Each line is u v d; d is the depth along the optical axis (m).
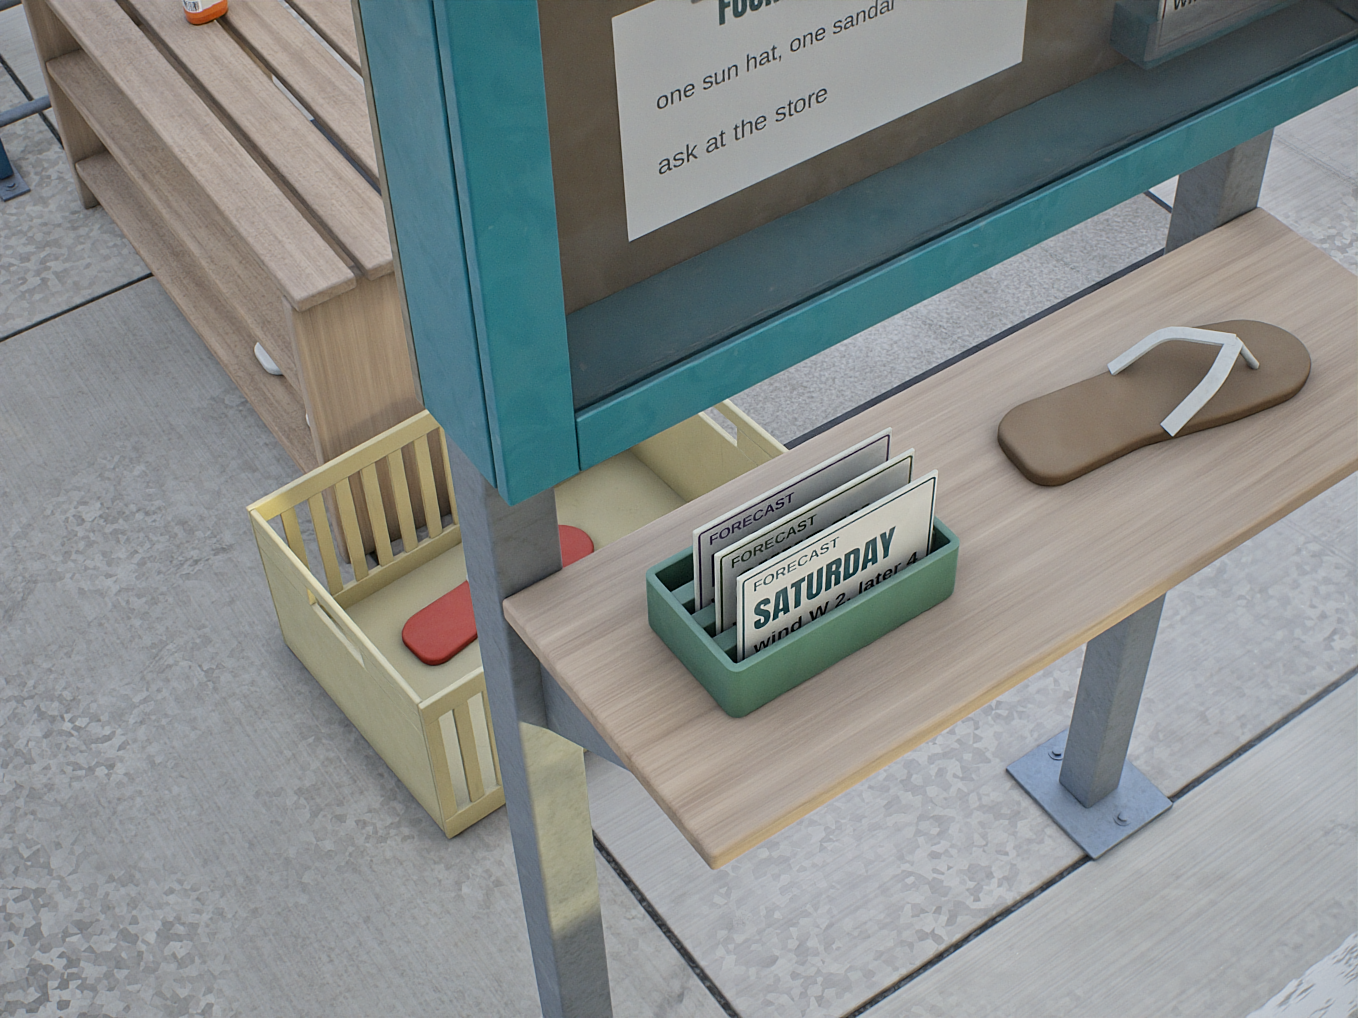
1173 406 1.342
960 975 1.969
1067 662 2.248
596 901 1.570
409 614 2.301
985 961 1.980
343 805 2.124
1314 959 1.971
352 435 2.235
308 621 2.123
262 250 2.094
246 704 2.221
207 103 2.581
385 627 2.288
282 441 2.393
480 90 0.841
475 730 2.183
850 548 1.161
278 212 2.140
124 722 2.204
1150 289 1.450
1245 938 1.991
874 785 2.134
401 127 0.913
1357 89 3.038
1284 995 1.942
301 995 1.961
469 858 2.075
